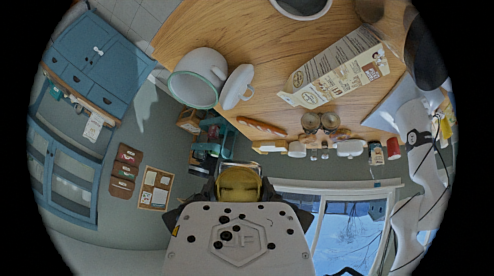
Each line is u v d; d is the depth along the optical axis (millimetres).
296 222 77
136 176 1122
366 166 688
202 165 1398
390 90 168
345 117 350
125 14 439
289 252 52
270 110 437
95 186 546
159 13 558
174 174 1625
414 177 103
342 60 142
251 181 151
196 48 235
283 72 275
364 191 665
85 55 326
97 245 402
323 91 211
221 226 74
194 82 332
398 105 174
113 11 333
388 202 472
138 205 1095
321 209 829
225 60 266
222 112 519
